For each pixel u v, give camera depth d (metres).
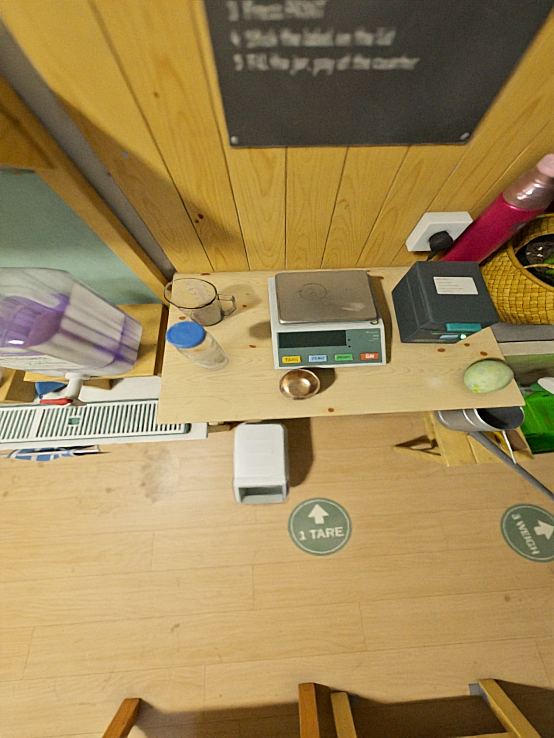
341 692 0.930
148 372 0.647
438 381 0.539
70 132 0.342
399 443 1.286
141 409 0.889
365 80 0.294
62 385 0.896
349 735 0.802
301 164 0.388
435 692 0.936
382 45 0.267
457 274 0.488
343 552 1.102
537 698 0.933
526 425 1.259
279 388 0.484
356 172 0.405
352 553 1.101
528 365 0.857
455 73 0.292
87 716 0.901
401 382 0.537
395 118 0.333
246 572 1.070
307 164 0.389
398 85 0.300
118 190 0.428
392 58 0.277
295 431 1.303
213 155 0.369
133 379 0.938
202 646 0.977
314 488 1.199
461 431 0.868
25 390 0.874
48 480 1.199
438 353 0.565
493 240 0.483
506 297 0.625
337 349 0.516
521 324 0.731
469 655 0.976
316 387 0.460
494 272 0.629
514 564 1.092
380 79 0.294
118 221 0.470
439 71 0.290
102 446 1.262
